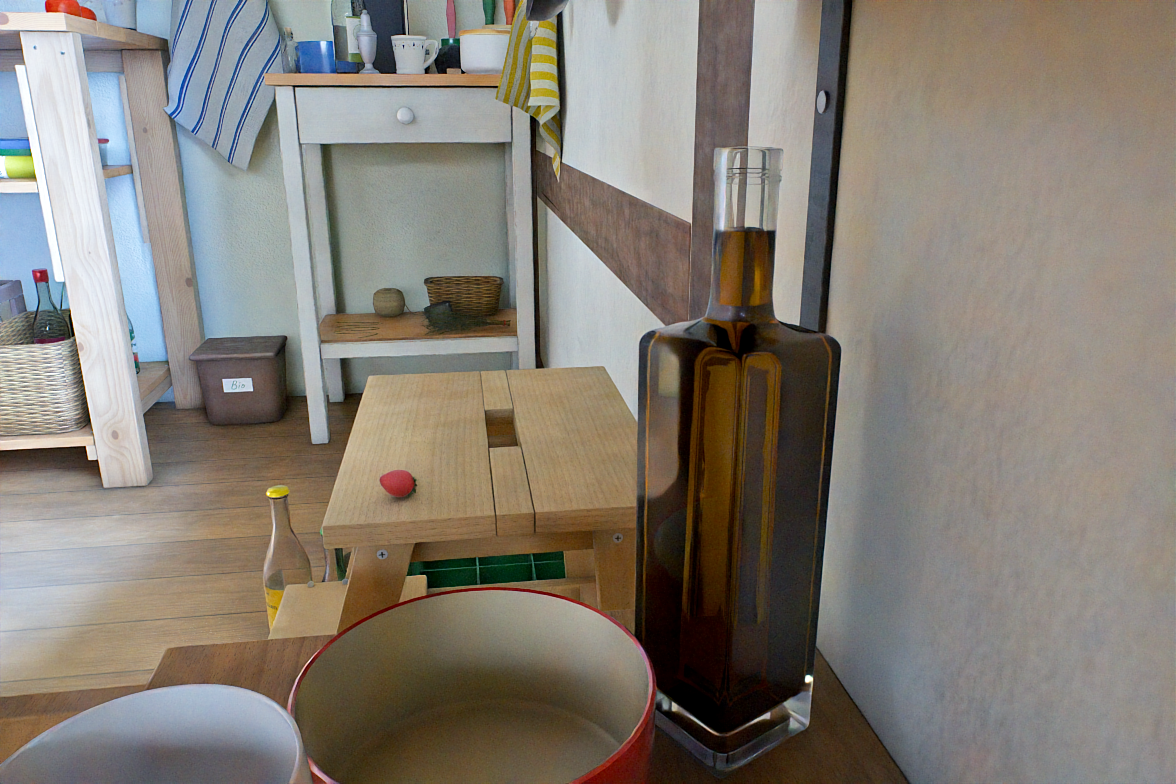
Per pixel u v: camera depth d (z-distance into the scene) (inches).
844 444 19.64
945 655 15.81
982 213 14.07
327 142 77.38
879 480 18.04
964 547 15.04
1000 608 14.09
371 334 86.15
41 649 52.96
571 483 29.16
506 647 18.88
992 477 14.14
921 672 16.70
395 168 94.03
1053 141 12.33
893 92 16.72
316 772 13.38
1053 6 12.20
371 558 27.82
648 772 15.00
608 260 49.16
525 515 27.08
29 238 90.76
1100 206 11.48
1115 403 11.38
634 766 14.23
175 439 86.68
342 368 97.89
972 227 14.36
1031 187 12.84
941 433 15.60
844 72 18.62
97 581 60.59
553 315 80.62
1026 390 13.18
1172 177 10.31
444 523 26.76
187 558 63.69
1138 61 10.74
